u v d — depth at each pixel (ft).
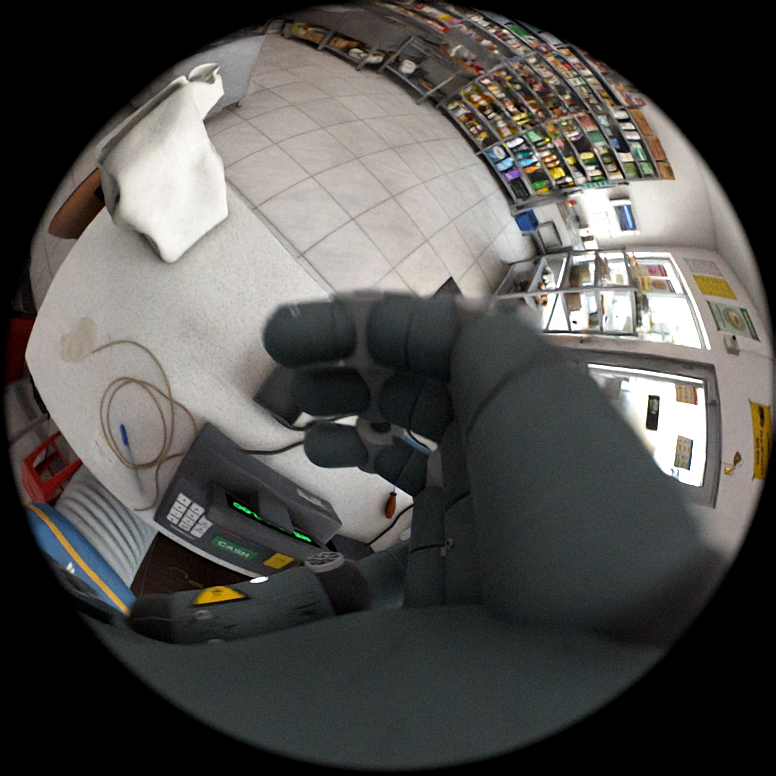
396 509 1.800
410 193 4.651
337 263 4.071
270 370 1.168
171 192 0.380
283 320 0.205
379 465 0.328
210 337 0.958
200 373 0.951
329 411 0.294
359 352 0.243
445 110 4.741
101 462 0.535
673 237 2.367
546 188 5.379
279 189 3.094
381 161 4.048
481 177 6.109
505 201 7.040
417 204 4.812
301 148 2.992
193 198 0.543
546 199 6.176
